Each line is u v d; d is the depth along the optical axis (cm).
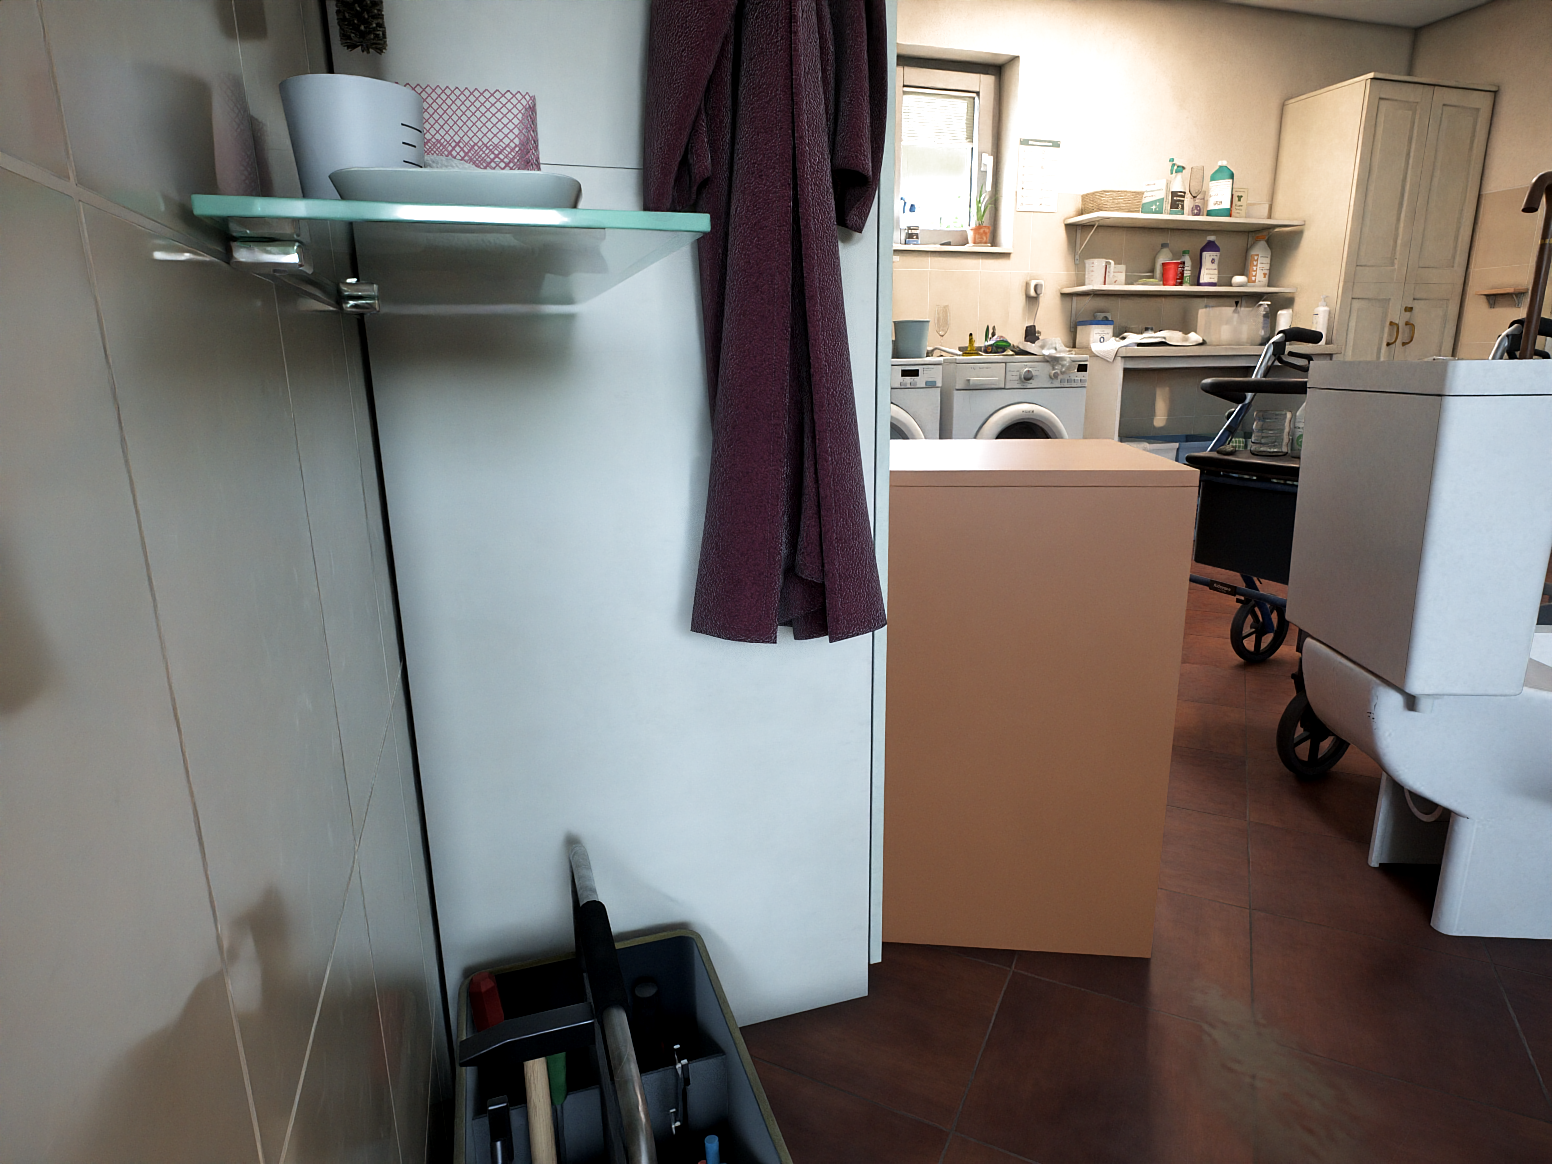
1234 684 233.6
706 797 106.3
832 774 111.1
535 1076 73.7
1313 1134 98.4
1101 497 112.7
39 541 20.1
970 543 116.1
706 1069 90.8
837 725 109.7
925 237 399.6
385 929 64.0
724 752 105.7
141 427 26.8
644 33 85.4
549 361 89.5
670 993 105.0
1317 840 158.0
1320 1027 114.0
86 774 21.3
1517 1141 97.1
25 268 20.7
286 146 54.5
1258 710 216.3
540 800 99.8
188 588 29.6
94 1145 20.0
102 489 23.7
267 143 49.0
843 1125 100.4
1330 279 411.9
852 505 85.5
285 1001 36.5
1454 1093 103.6
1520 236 406.0
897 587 118.7
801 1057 110.3
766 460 83.6
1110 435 385.2
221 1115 28.0
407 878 79.0
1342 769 184.9
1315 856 152.9
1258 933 132.8
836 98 85.1
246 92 45.2
